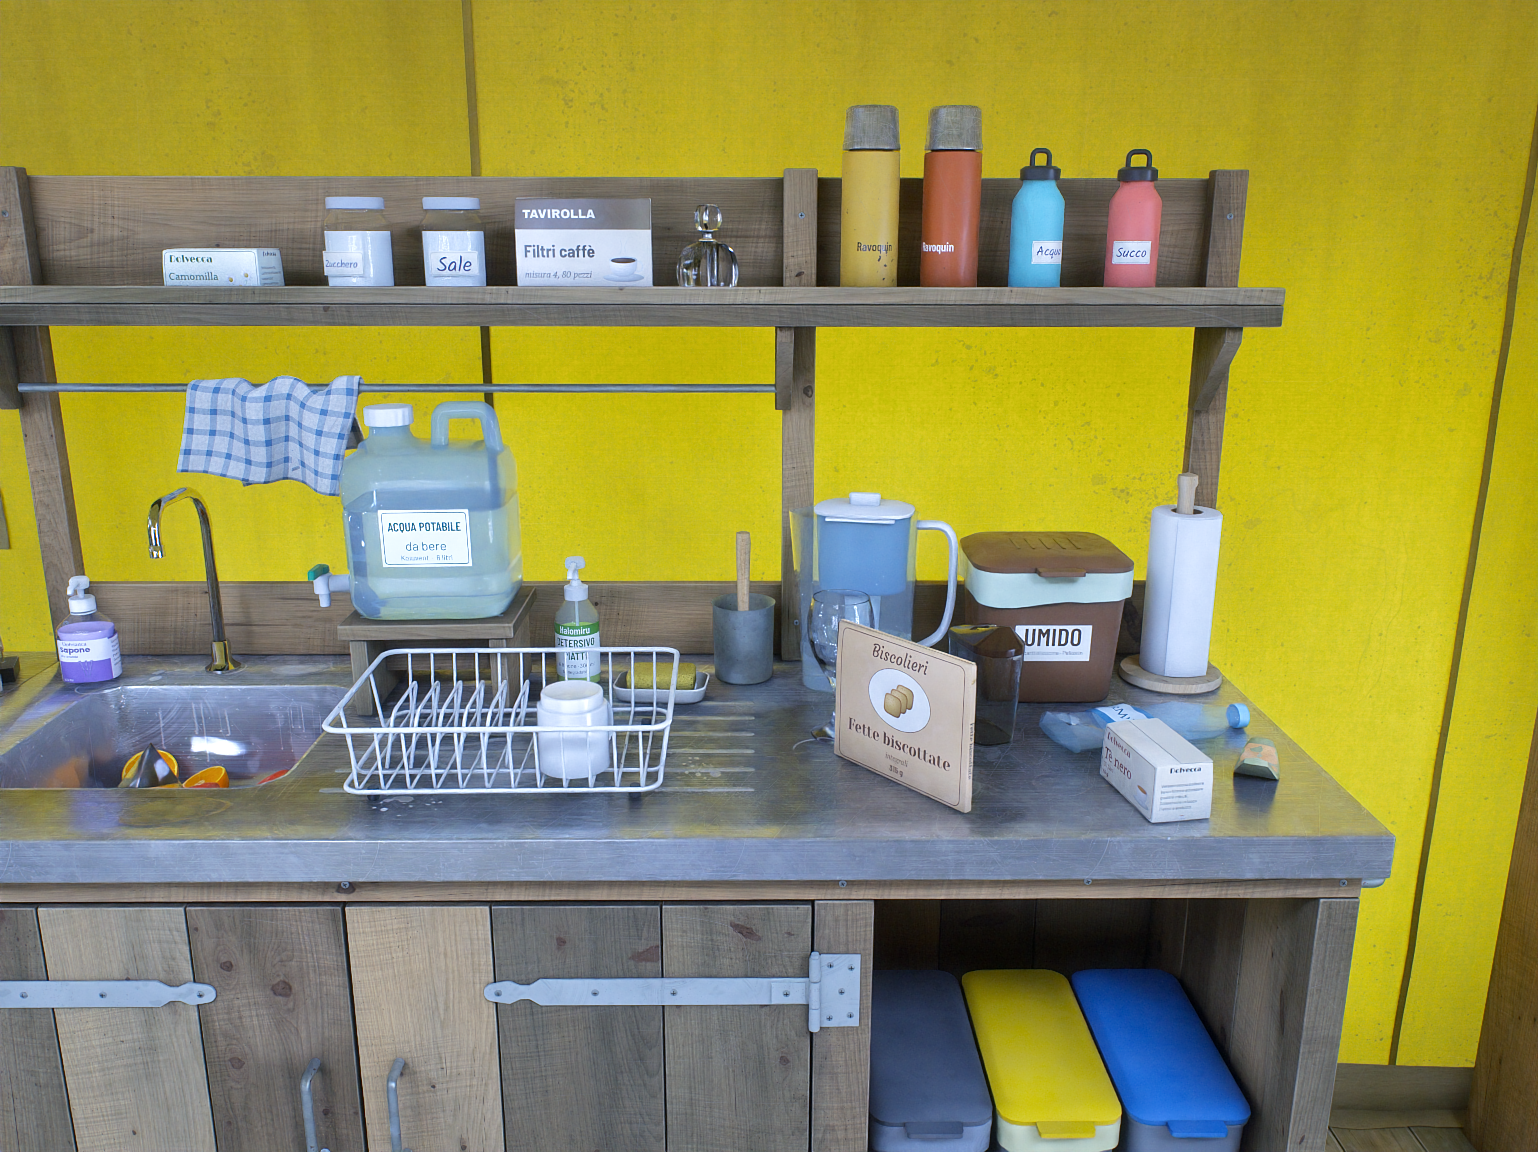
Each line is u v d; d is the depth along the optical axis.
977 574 1.628
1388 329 1.846
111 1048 1.395
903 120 1.761
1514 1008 2.002
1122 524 1.918
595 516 1.912
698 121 1.759
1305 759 1.502
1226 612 1.957
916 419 1.873
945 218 1.589
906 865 1.312
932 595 1.848
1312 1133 1.441
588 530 1.917
